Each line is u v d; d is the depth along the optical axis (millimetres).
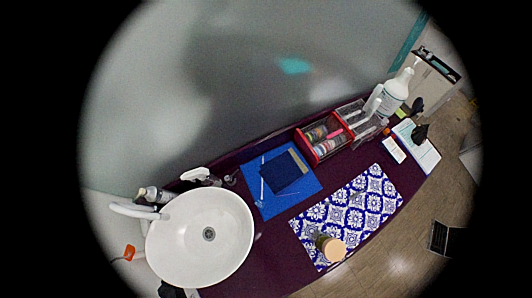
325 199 533
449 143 1641
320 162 610
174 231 432
